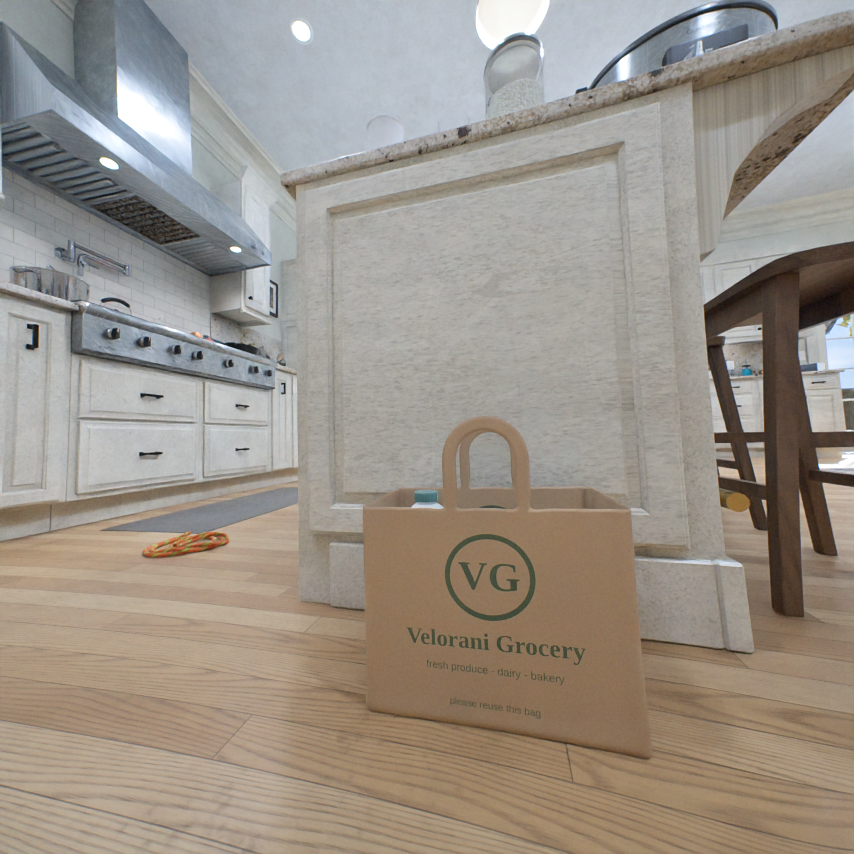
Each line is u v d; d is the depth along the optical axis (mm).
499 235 643
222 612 687
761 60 573
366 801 324
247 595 760
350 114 2941
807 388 3885
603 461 578
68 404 1460
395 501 579
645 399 565
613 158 608
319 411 716
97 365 1551
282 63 2558
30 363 1344
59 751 400
